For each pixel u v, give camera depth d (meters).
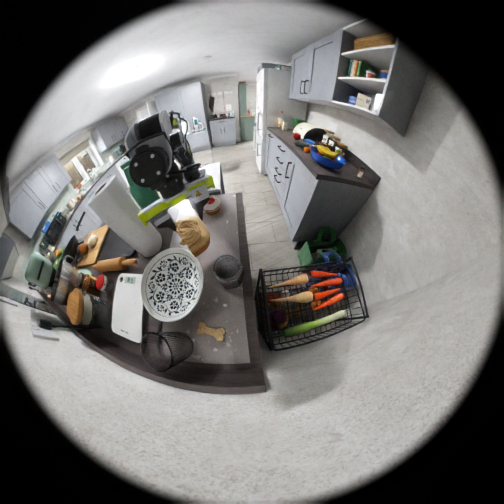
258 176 2.118
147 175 0.133
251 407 0.104
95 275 0.337
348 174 0.674
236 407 0.104
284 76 0.584
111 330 0.244
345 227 1.128
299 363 0.252
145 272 0.303
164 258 0.337
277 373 0.220
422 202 0.274
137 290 0.308
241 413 0.089
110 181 0.162
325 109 0.751
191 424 0.054
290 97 0.846
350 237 1.083
